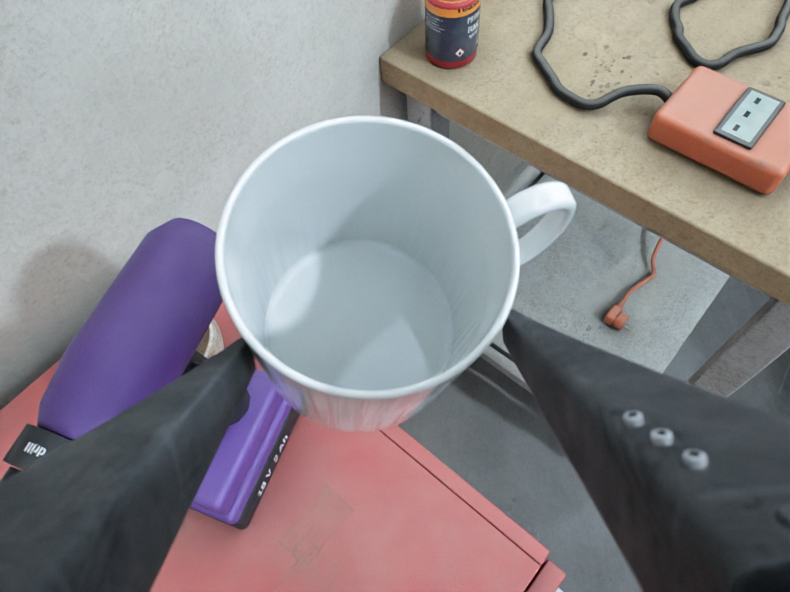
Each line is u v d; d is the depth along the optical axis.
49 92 0.465
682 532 0.071
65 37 0.451
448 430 1.433
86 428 0.296
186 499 0.116
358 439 0.522
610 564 1.269
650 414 0.096
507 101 0.709
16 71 0.438
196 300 0.336
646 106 0.690
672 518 0.074
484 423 1.436
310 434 0.528
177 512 0.111
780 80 0.695
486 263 0.192
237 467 0.445
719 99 0.634
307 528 0.489
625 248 1.437
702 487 0.074
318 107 0.727
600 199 0.673
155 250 0.336
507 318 0.170
